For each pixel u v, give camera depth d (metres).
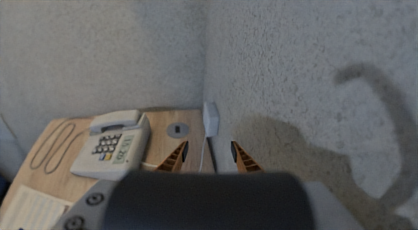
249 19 0.179
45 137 0.446
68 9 0.334
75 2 0.328
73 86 0.494
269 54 0.149
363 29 0.052
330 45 0.076
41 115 0.533
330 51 0.077
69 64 0.441
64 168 0.364
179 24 0.439
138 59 0.487
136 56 0.479
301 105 0.111
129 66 0.495
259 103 0.181
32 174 0.323
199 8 0.417
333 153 0.081
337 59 0.073
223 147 0.356
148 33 0.441
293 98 0.120
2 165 0.691
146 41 0.455
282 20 0.118
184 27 0.447
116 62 0.478
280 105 0.140
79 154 0.382
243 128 0.235
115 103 0.573
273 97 0.151
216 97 0.394
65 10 0.333
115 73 0.500
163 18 0.420
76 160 0.365
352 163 0.067
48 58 0.406
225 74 0.306
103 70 0.485
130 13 0.392
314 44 0.089
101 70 0.483
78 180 0.344
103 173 0.330
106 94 0.542
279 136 0.144
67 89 0.495
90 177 0.352
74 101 0.531
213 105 0.401
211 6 0.365
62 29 0.365
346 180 0.070
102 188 0.061
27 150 0.642
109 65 0.479
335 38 0.071
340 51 0.070
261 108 0.177
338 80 0.075
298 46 0.106
